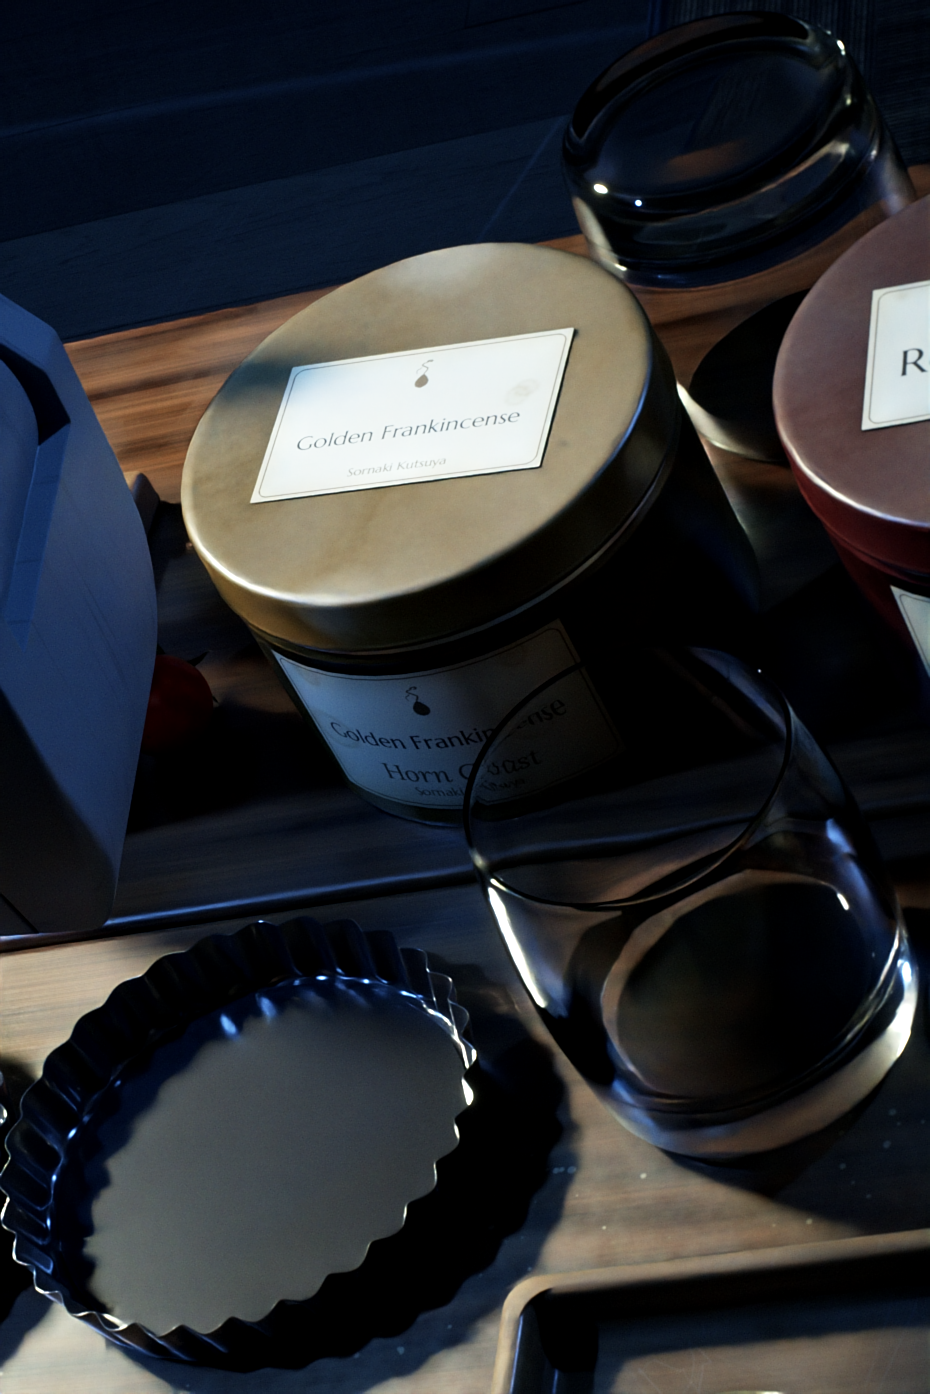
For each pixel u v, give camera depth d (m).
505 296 0.975
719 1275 0.831
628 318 0.949
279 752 1.025
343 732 0.972
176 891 1.007
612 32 2.757
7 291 2.849
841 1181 0.860
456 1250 0.893
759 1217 0.863
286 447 0.970
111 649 0.784
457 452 0.942
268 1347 0.894
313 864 0.993
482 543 0.918
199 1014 0.974
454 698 0.943
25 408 0.762
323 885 0.987
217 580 0.956
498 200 2.682
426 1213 0.889
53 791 0.752
